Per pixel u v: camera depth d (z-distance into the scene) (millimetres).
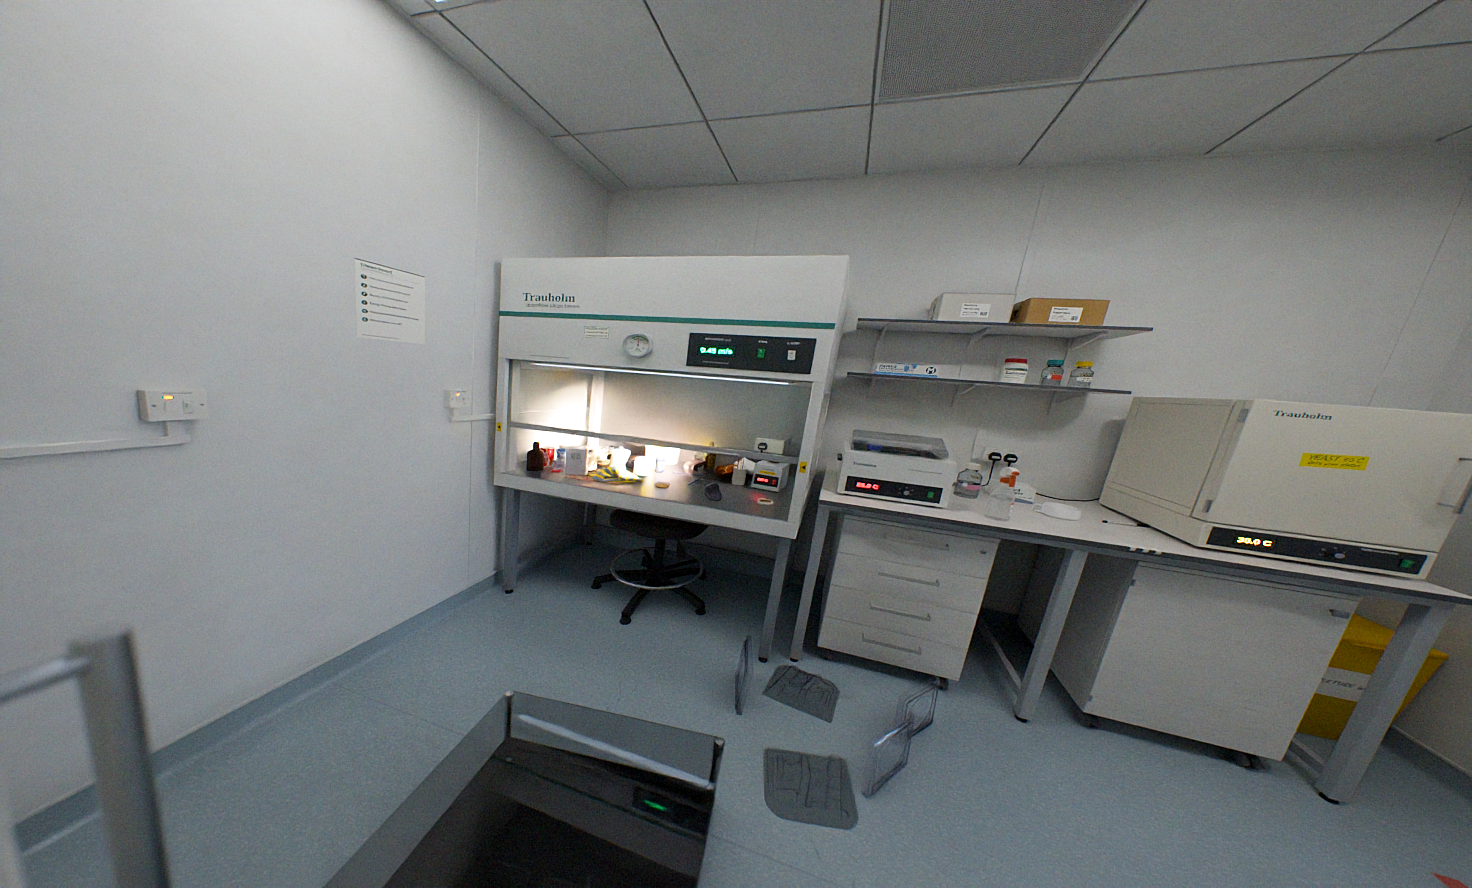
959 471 1949
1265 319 1566
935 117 1448
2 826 200
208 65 879
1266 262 1543
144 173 828
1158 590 1267
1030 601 1827
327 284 1144
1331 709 1411
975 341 1788
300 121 1030
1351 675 1375
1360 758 1152
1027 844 1014
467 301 1559
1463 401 1392
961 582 1429
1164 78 1203
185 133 867
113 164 793
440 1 1136
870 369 1997
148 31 802
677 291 1419
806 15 1090
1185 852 1024
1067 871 961
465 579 1803
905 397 1970
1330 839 1085
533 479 1718
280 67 980
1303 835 1090
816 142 1651
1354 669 1370
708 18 1123
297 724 1180
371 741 1146
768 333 1350
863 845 982
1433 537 1078
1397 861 1043
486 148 1511
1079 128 1445
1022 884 928
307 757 1088
